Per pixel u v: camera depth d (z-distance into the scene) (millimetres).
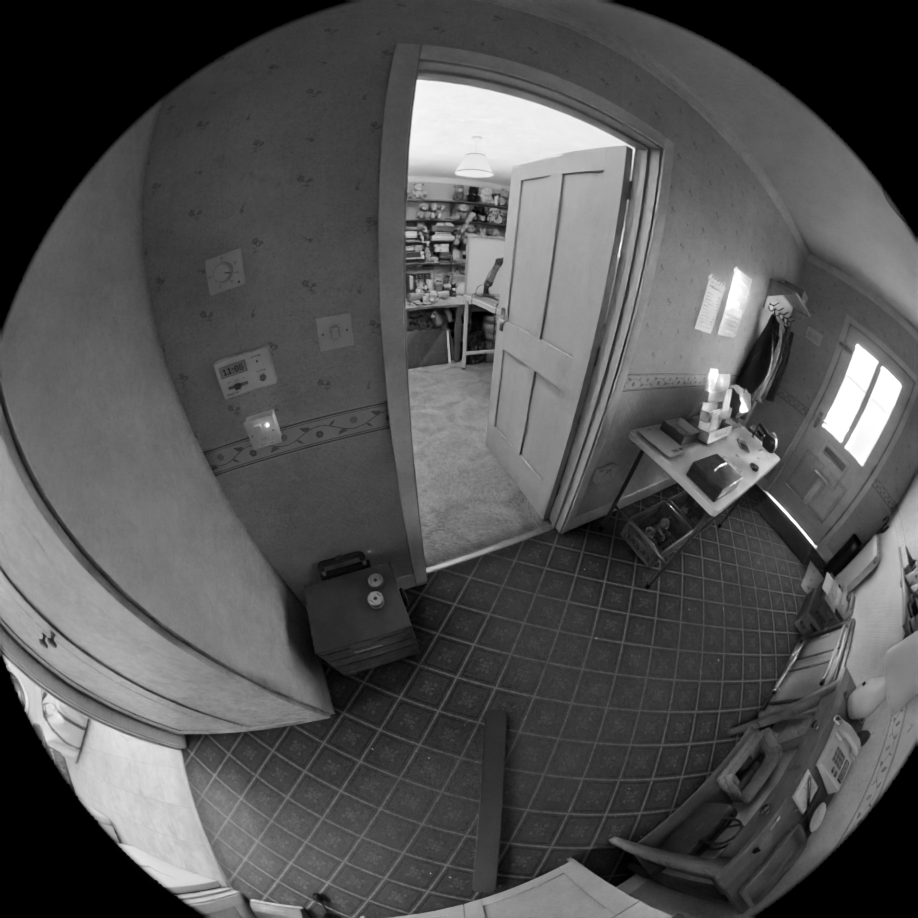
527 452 1908
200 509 572
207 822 382
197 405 553
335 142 305
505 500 2024
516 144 1378
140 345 316
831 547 1613
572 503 1673
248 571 781
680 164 512
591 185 781
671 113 324
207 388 545
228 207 299
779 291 1079
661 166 517
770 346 1354
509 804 806
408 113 298
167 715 509
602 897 251
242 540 800
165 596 345
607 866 520
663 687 1162
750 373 1538
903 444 698
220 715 631
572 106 362
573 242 1018
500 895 418
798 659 1012
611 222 798
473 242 2530
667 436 1349
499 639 1364
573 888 355
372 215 477
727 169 509
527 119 918
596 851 595
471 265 2710
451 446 2403
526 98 359
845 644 697
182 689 440
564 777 889
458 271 3634
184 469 519
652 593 1562
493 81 278
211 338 479
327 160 333
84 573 159
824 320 1196
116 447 266
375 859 550
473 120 987
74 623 163
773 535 1922
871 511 1139
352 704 1069
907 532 541
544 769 922
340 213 443
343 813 692
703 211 684
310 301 556
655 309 982
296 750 856
